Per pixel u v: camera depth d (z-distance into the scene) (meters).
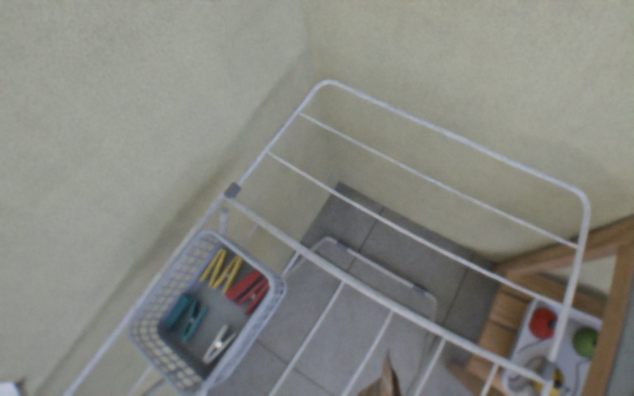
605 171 0.440
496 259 1.054
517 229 0.771
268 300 0.319
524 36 0.370
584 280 0.789
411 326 0.976
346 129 0.887
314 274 1.124
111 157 0.341
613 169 0.426
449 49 0.460
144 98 0.359
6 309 0.247
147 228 0.433
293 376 0.895
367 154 0.941
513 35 0.379
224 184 0.582
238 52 0.484
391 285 1.076
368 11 0.498
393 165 0.895
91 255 0.349
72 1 0.249
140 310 0.310
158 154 0.409
